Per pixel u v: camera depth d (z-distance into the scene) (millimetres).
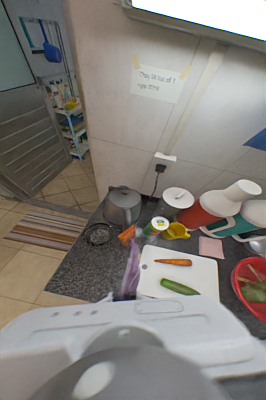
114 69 285
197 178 527
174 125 362
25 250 1219
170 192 533
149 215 707
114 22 229
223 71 253
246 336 96
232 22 170
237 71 249
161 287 511
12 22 807
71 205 1564
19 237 1271
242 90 271
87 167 1981
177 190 546
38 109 1187
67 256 533
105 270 524
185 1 163
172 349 87
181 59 251
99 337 91
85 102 359
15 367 77
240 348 89
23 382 76
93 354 58
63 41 1298
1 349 83
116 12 219
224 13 165
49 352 81
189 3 164
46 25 1113
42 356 80
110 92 325
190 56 245
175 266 565
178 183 581
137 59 263
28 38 1010
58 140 1563
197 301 144
